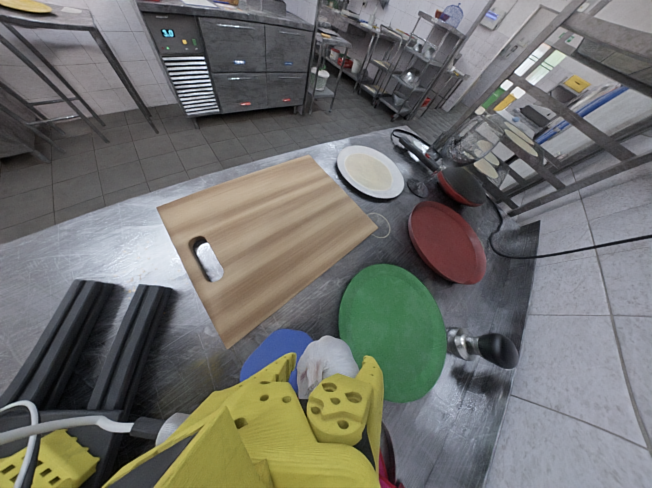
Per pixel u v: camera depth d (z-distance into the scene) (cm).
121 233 23.7
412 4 208.8
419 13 176.2
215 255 24.4
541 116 185.7
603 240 31.0
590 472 13.2
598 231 33.5
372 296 28.8
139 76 130.7
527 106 191.2
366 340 25.1
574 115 39.0
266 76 146.1
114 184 107.7
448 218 45.5
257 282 24.1
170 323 20.5
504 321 31.2
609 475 12.7
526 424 18.5
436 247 38.8
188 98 127.5
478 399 23.1
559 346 22.9
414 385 23.3
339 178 42.1
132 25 105.6
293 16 133.4
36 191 91.4
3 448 10.8
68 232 21.7
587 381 17.8
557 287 30.8
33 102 94.1
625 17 187.5
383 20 245.2
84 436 12.1
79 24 72.0
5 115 83.4
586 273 28.5
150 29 85.5
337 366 9.9
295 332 23.5
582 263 30.7
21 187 89.9
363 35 269.3
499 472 16.6
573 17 32.3
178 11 84.1
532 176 74.5
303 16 136.4
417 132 282.1
